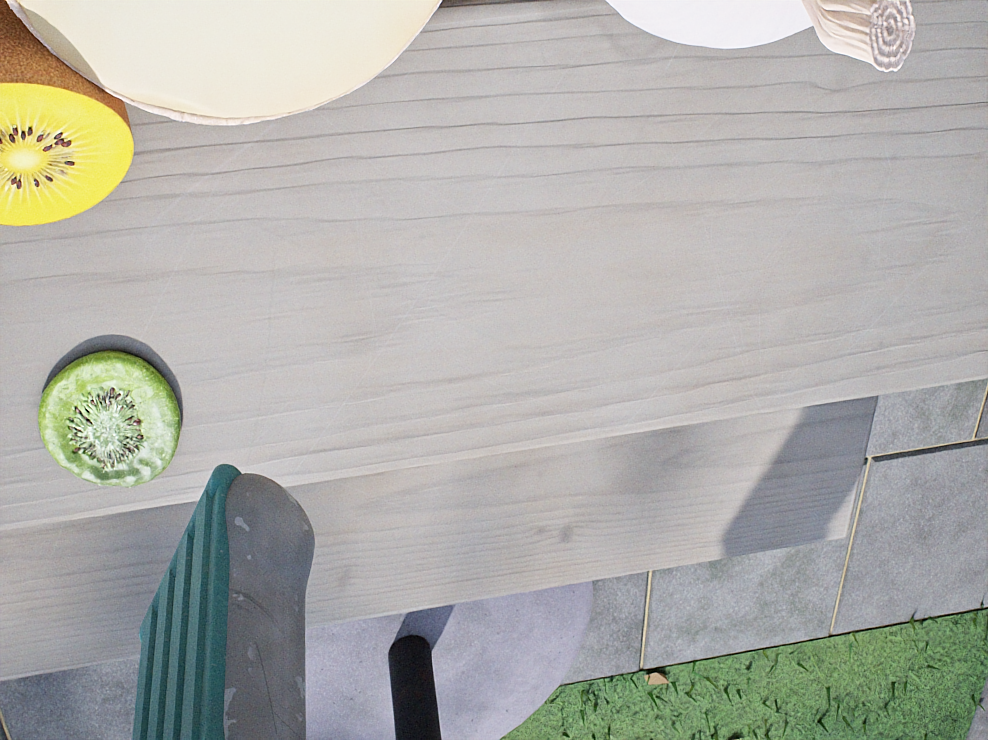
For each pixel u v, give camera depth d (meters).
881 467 1.614
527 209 0.366
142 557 0.837
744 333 0.409
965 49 0.363
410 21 0.289
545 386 0.406
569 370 0.404
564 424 0.417
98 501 0.398
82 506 0.398
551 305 0.388
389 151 0.347
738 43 0.280
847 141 0.373
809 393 0.430
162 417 0.378
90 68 0.281
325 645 1.483
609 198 0.369
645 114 0.355
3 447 0.380
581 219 0.372
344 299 0.372
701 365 0.413
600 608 1.666
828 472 0.914
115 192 0.339
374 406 0.397
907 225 0.396
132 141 0.299
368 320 0.378
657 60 0.346
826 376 0.427
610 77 0.347
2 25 0.276
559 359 0.400
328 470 0.409
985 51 0.365
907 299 0.414
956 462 1.635
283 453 0.401
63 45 0.277
